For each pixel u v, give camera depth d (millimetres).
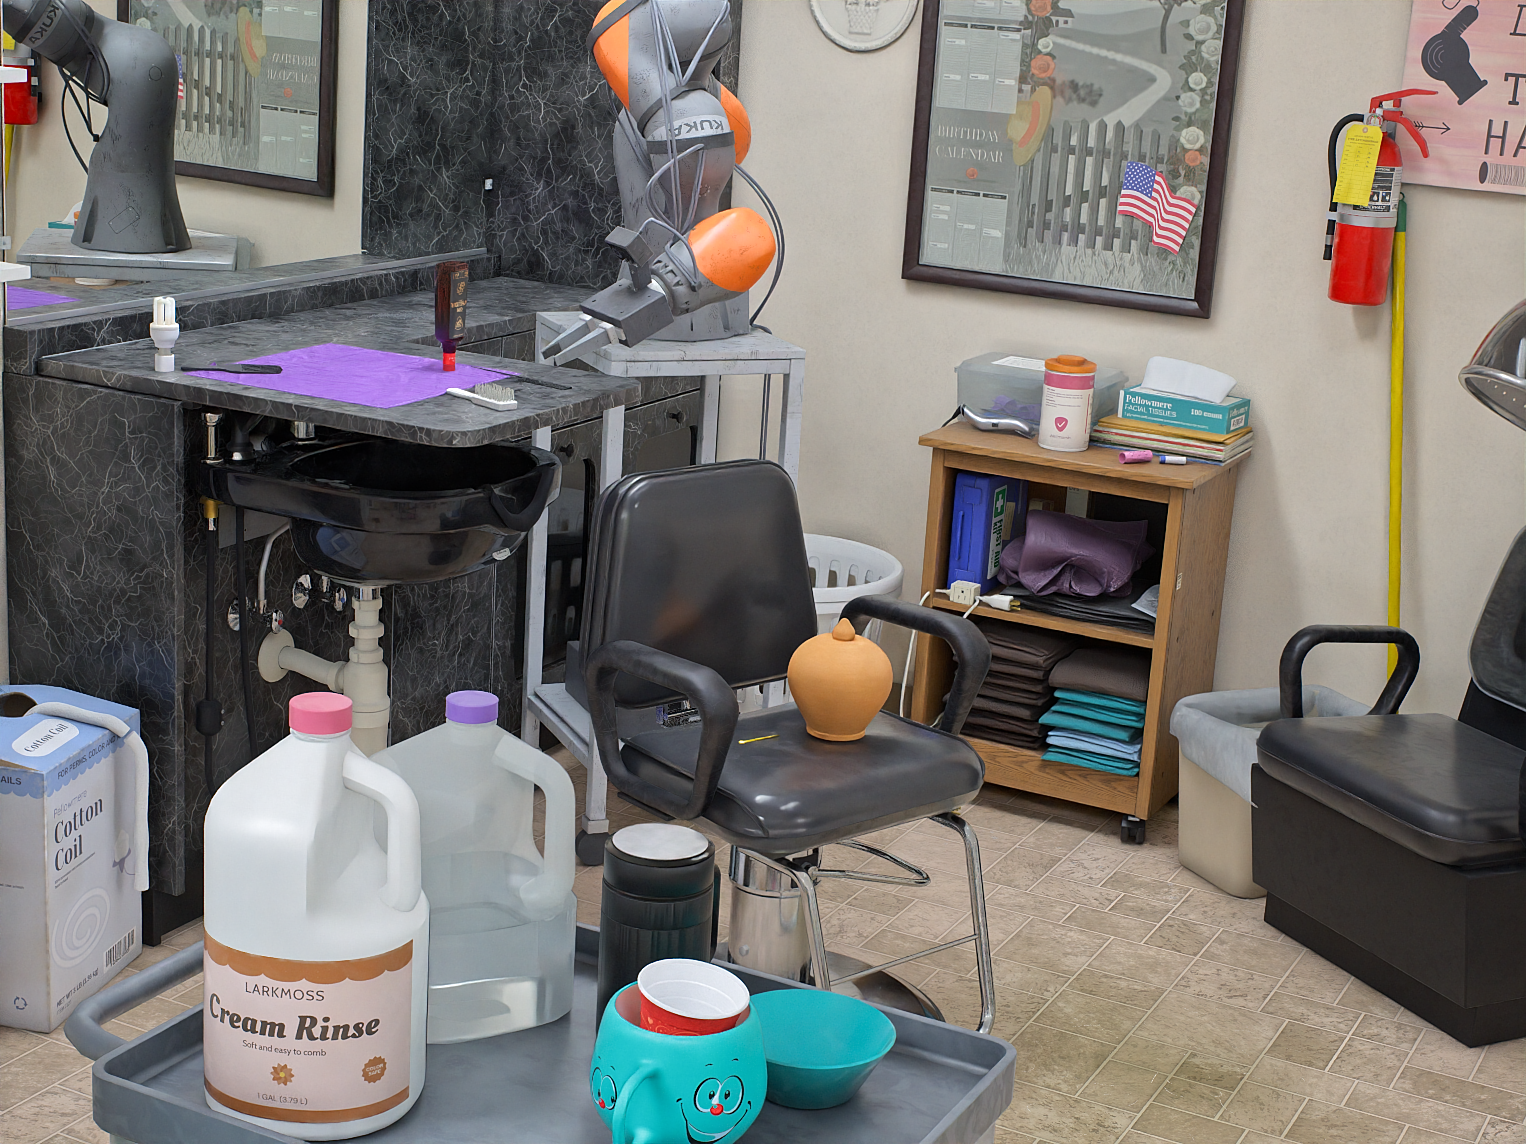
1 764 3492
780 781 3416
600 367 4159
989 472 4586
